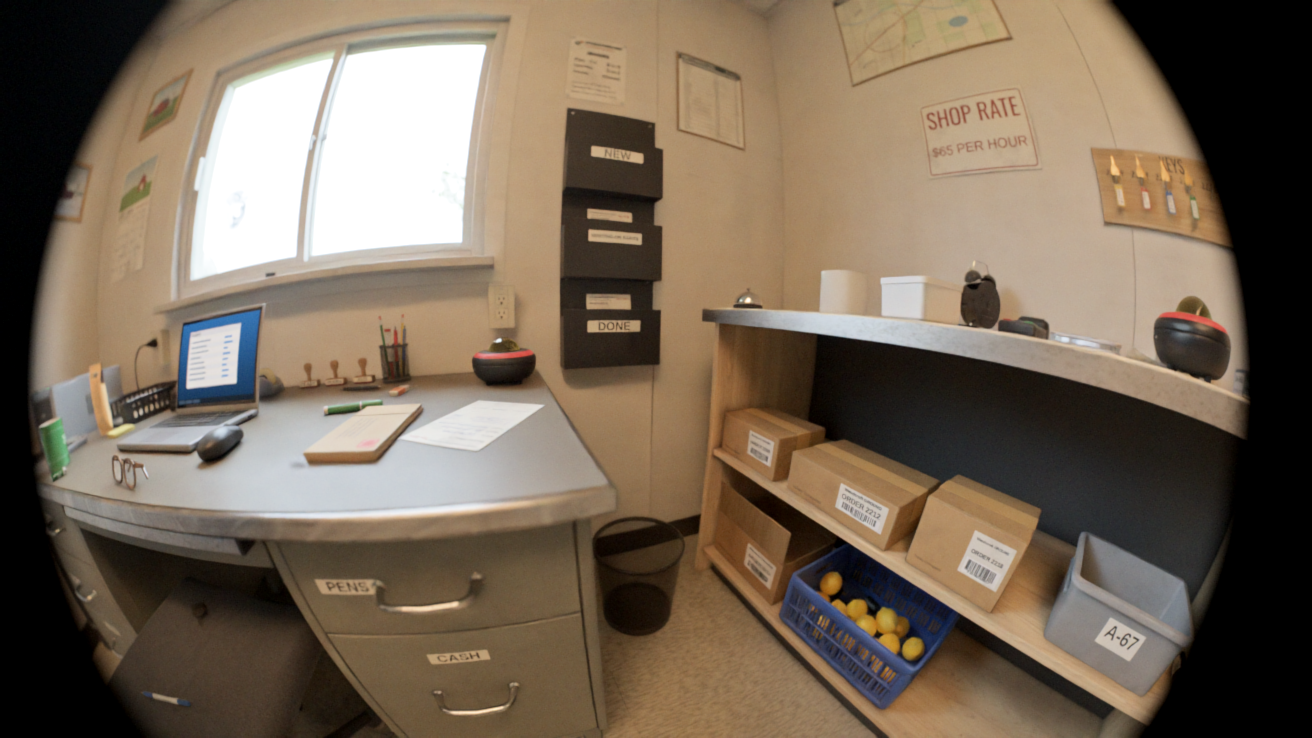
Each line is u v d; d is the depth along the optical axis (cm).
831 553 81.2
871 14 57.2
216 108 32.8
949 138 55.6
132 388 34.9
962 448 65.9
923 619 66.0
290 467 28.8
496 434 45.2
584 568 38.1
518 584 35.3
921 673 49.7
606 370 109.2
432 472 33.2
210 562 39.4
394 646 30.3
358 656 28.4
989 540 32.9
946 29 38.6
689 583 110.0
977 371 61.5
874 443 93.1
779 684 67.1
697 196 107.9
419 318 84.5
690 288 114.3
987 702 32.5
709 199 109.8
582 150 84.7
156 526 11.5
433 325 86.5
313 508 22.7
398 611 26.0
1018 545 28.1
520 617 36.3
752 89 105.8
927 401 75.9
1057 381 41.2
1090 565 20.9
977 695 36.0
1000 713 27.6
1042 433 44.9
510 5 66.2
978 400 61.6
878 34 59.4
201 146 35.0
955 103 49.3
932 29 42.5
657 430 121.0
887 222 82.8
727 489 103.8
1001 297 54.8
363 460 33.7
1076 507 34.2
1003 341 29.0
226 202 49.6
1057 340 27.2
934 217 68.1
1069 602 17.8
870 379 93.8
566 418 54.2
